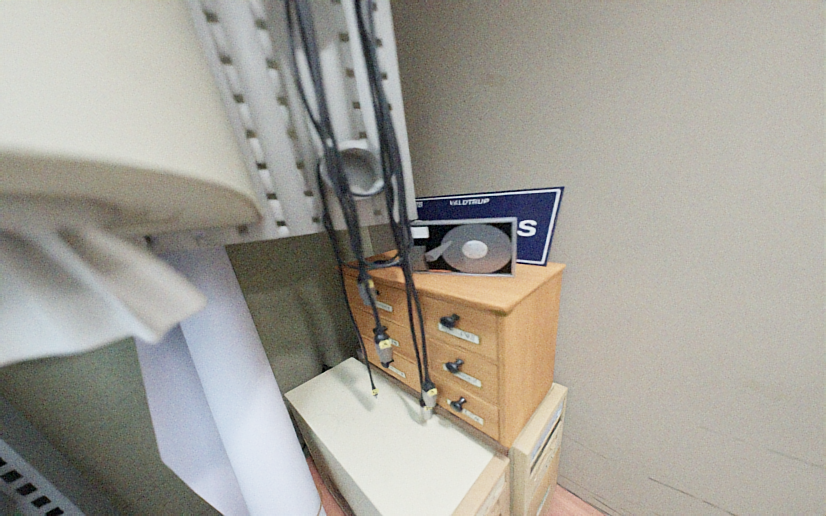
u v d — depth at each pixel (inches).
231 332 15.59
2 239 5.84
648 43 10.69
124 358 17.48
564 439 21.23
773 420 12.32
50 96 3.18
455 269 15.11
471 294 12.04
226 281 16.24
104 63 3.63
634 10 10.62
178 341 16.34
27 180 3.61
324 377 23.39
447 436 16.70
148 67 4.20
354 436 17.30
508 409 13.36
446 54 16.31
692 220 11.70
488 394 13.61
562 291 16.87
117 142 3.73
